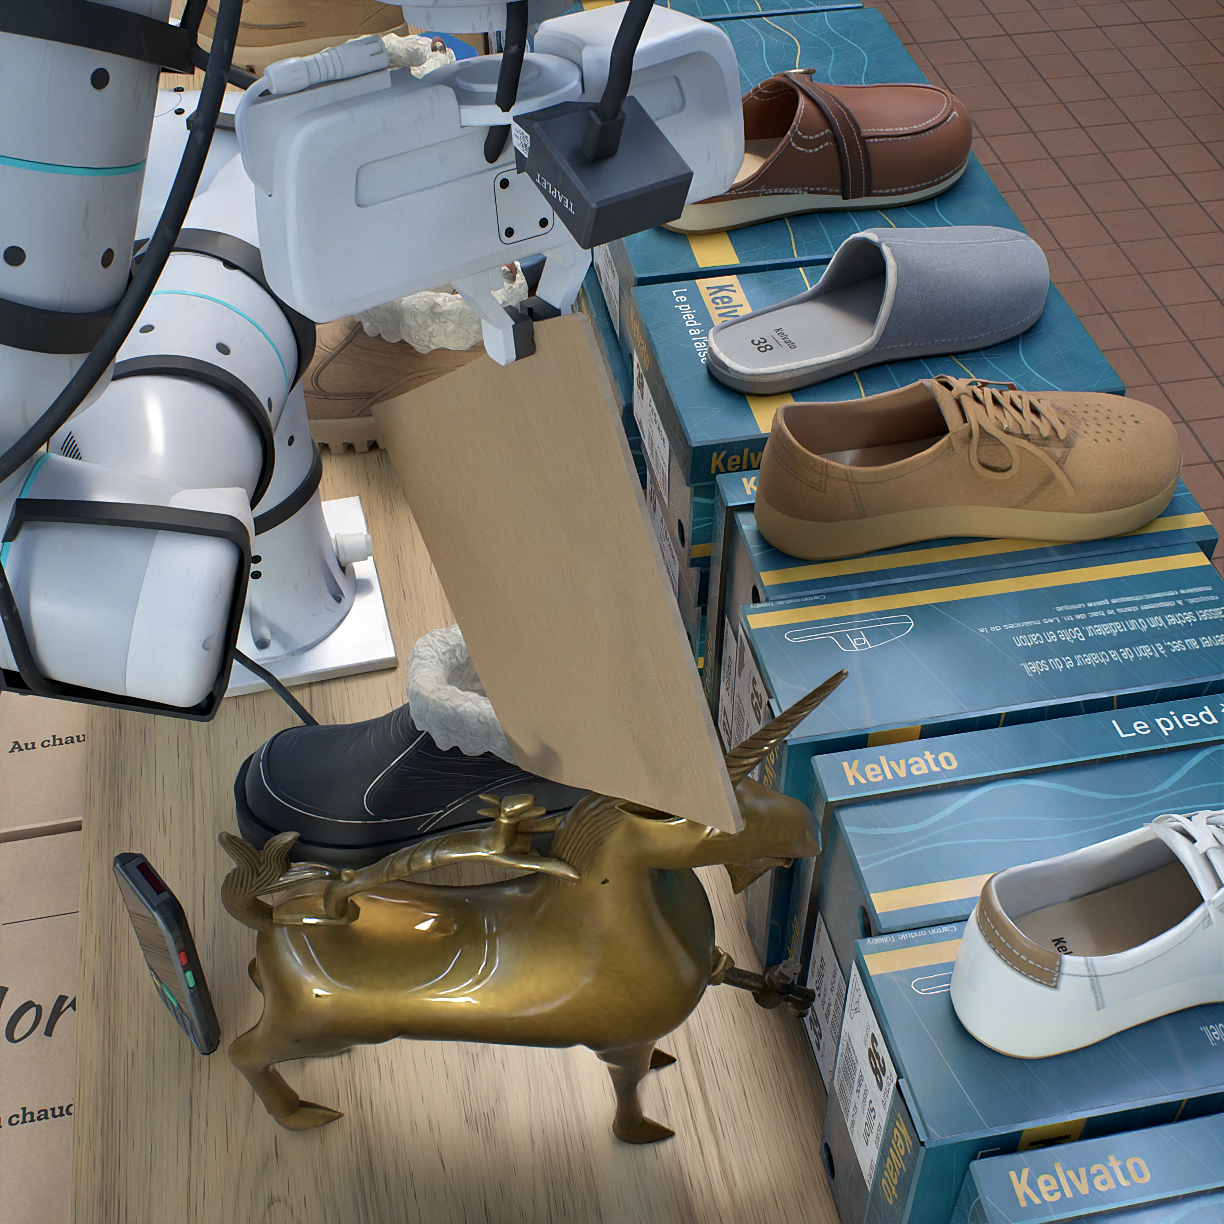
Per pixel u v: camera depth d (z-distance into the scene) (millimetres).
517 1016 879
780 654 988
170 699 739
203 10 632
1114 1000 777
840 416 1046
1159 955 763
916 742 938
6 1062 1113
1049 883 814
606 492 664
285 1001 889
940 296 1131
